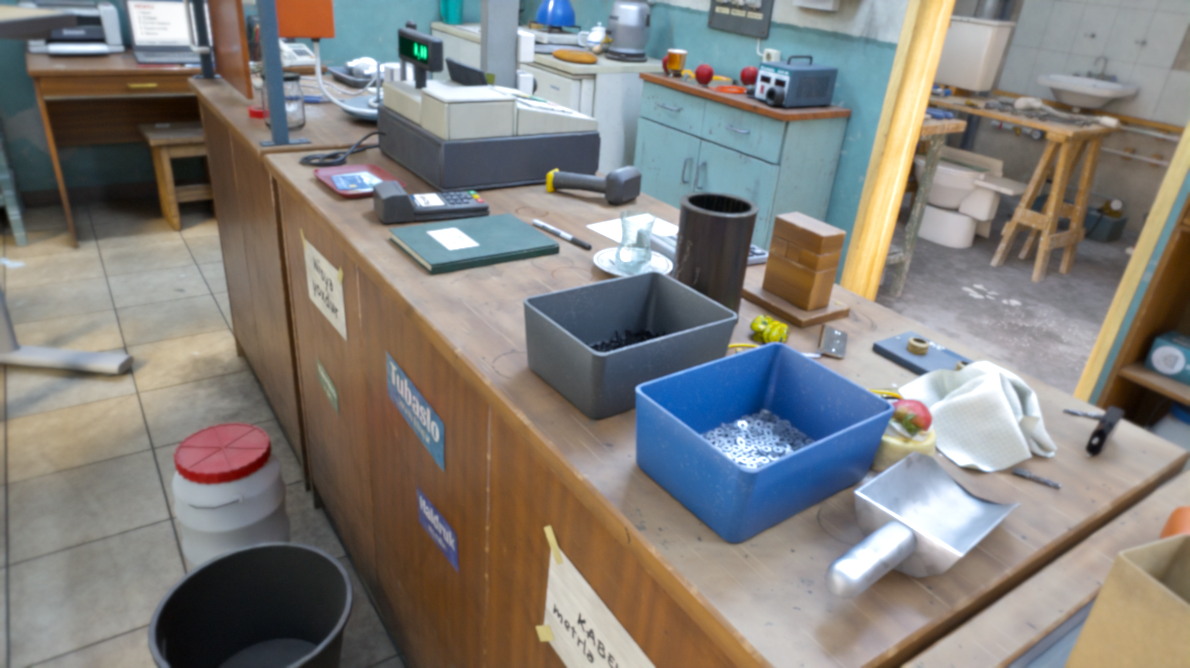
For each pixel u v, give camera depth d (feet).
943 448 2.627
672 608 2.195
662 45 12.210
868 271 10.215
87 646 5.161
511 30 5.831
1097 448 2.649
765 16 10.327
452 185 4.706
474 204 4.341
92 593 5.547
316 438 5.913
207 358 8.566
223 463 5.199
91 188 12.592
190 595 4.815
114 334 8.874
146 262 10.718
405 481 4.155
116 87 10.383
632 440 2.540
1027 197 12.745
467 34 13.410
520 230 4.107
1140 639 1.465
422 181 4.937
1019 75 17.363
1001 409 2.571
